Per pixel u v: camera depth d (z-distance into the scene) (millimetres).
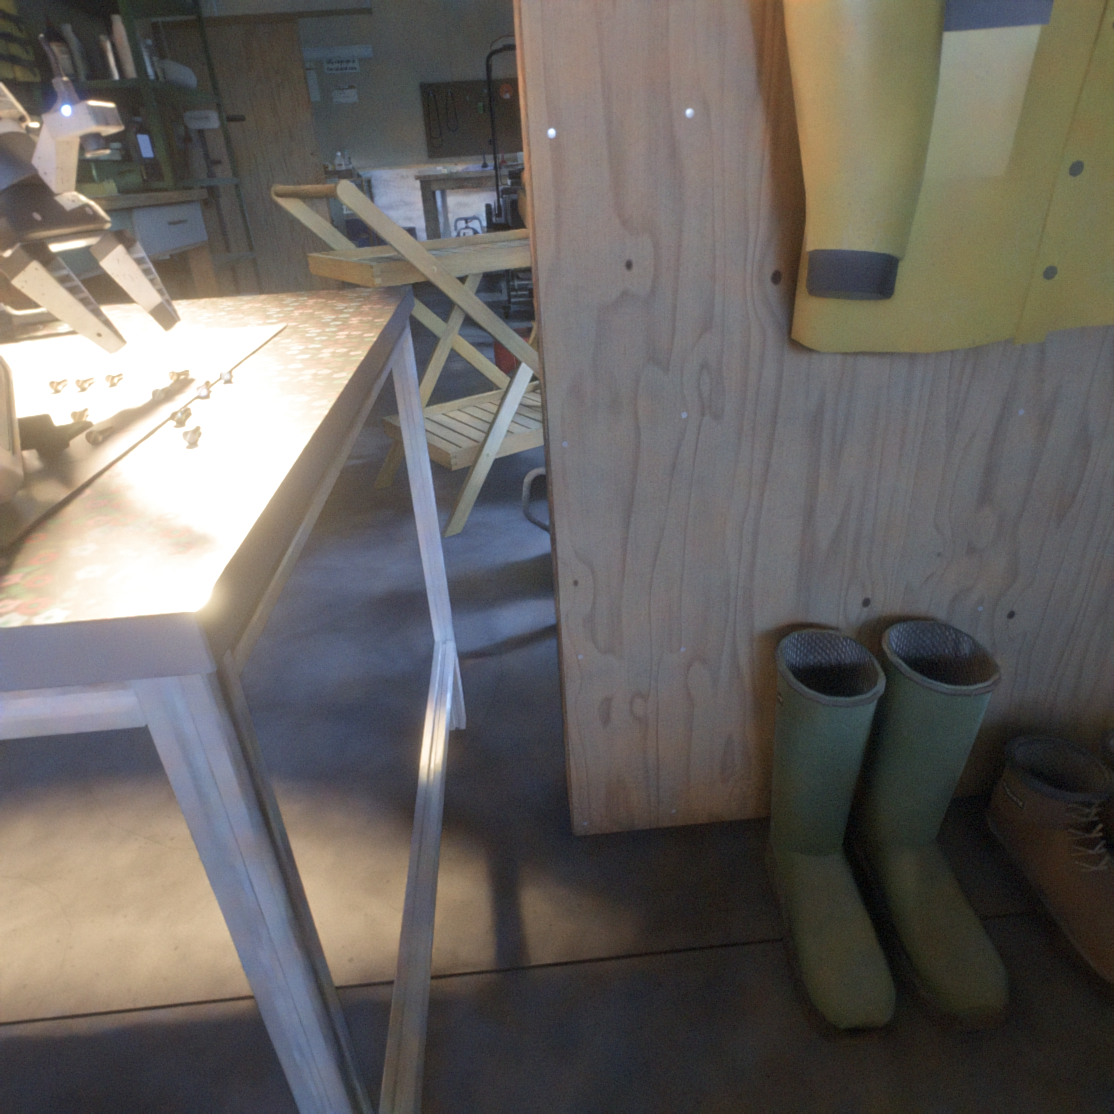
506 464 2645
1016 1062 854
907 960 936
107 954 1040
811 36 607
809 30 606
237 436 477
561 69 706
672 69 712
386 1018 939
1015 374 876
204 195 3281
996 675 861
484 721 1430
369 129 6596
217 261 3935
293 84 4529
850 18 591
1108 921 922
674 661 1027
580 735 1074
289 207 2059
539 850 1155
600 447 879
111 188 2630
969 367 868
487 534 2153
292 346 721
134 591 302
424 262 1835
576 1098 847
